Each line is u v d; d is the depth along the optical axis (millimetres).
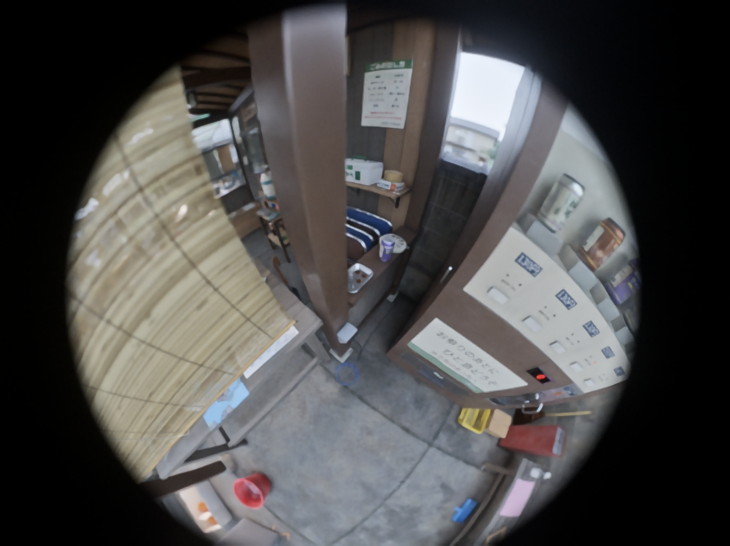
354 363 1244
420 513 385
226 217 165
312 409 1001
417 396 1058
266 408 788
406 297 1652
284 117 109
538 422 506
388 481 629
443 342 574
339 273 425
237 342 300
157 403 122
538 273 189
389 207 974
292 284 1740
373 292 1021
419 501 470
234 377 337
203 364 229
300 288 1707
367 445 834
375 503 502
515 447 459
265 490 450
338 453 791
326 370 1203
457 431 824
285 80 65
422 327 614
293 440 829
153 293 108
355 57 261
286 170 179
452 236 918
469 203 693
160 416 124
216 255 181
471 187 618
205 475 302
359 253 889
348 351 1203
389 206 968
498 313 322
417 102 380
